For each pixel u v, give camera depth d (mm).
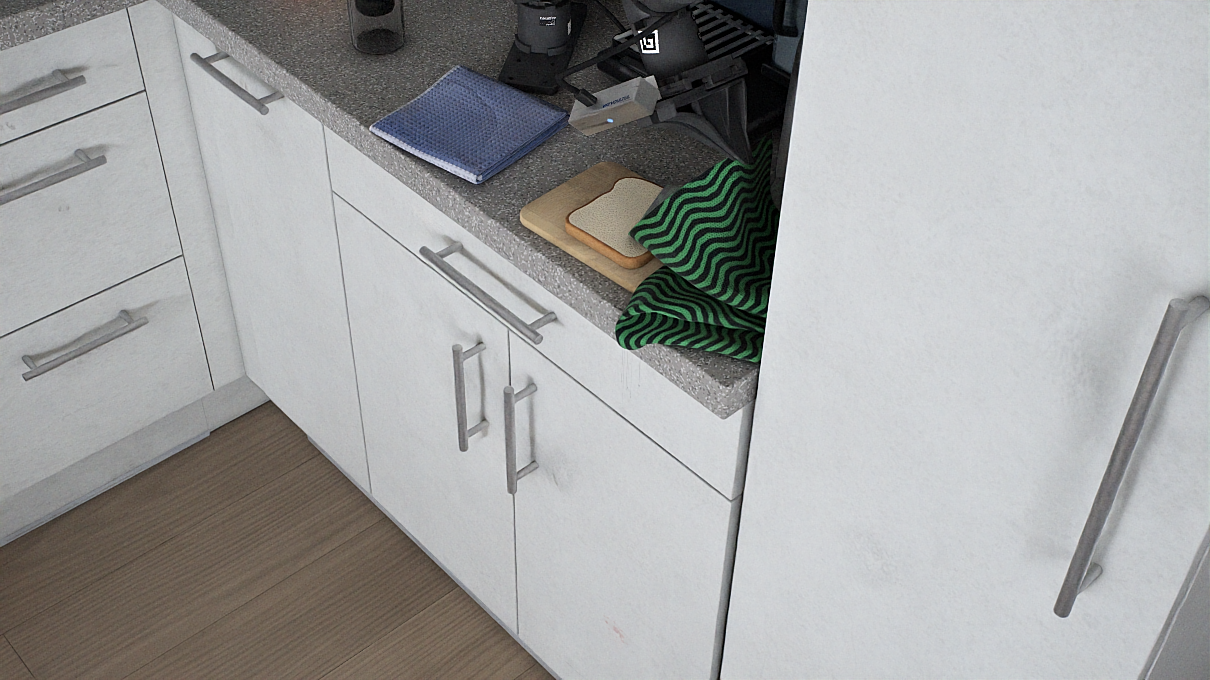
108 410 2190
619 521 1591
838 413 1206
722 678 1573
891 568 1248
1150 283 906
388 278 1765
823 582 1338
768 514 1357
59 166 1911
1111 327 945
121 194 2002
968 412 1085
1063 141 908
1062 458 1033
